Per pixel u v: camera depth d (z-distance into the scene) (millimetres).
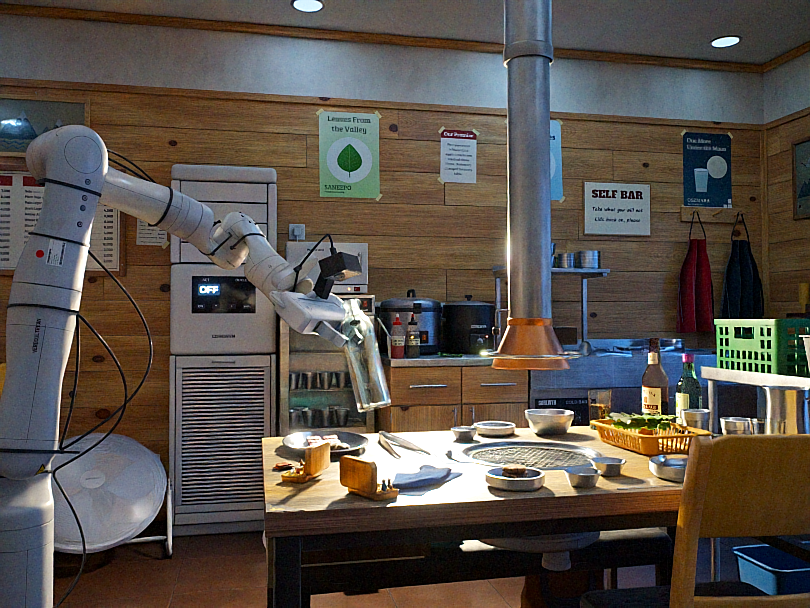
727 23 3752
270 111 3781
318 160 3826
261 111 3771
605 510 1260
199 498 3355
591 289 4134
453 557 1807
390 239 3896
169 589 2695
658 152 4250
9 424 959
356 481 1229
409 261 3915
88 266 3560
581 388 3366
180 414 3347
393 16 3656
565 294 4100
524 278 1590
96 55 3611
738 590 1591
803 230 4078
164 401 3632
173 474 3334
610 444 1750
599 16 3661
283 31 3761
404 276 3907
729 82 4362
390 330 3497
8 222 3490
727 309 4249
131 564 2971
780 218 4257
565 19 3697
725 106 4352
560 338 1629
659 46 4068
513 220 1612
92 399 3562
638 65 4237
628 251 4189
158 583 2757
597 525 1268
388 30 3834
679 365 3461
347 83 3873
